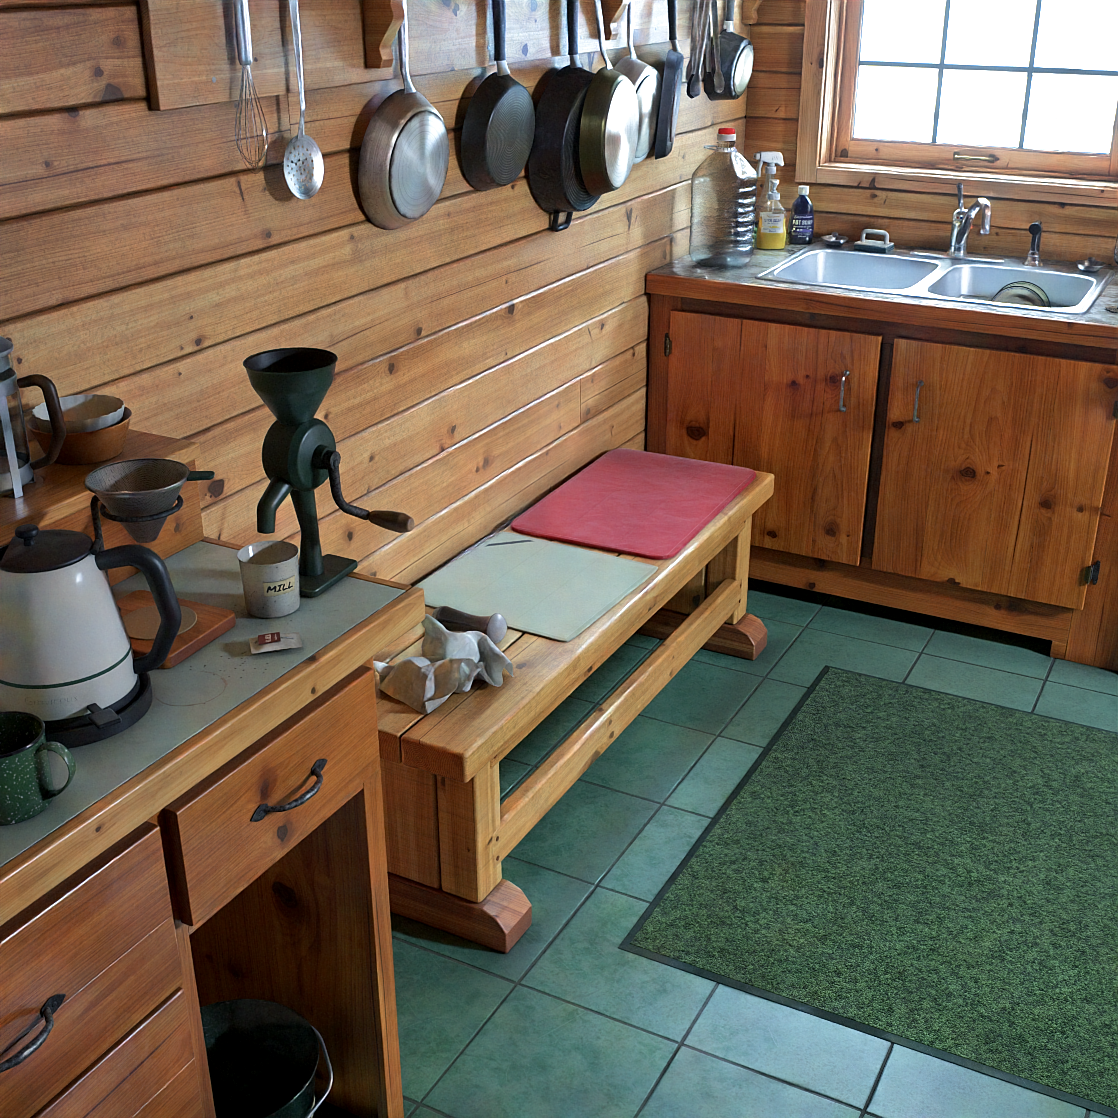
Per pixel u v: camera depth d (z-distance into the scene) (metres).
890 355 3.409
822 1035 2.280
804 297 3.425
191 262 2.103
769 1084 2.182
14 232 1.798
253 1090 2.060
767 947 2.475
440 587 2.816
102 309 1.961
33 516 1.639
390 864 2.536
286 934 2.037
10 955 1.270
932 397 3.376
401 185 2.450
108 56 1.879
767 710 3.260
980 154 3.855
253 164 2.185
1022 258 3.787
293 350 1.717
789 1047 2.256
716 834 2.793
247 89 2.109
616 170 3.029
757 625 3.515
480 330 2.916
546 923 2.547
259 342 2.283
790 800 2.904
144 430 2.084
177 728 1.464
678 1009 2.339
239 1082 2.053
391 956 1.970
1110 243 3.687
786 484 3.653
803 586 3.765
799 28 3.867
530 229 3.023
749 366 3.579
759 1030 2.292
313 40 2.223
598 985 2.394
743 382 3.604
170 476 1.620
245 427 2.294
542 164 2.924
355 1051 2.063
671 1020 2.314
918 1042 2.258
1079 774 2.991
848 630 3.642
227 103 2.105
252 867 1.588
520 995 2.371
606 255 3.386
